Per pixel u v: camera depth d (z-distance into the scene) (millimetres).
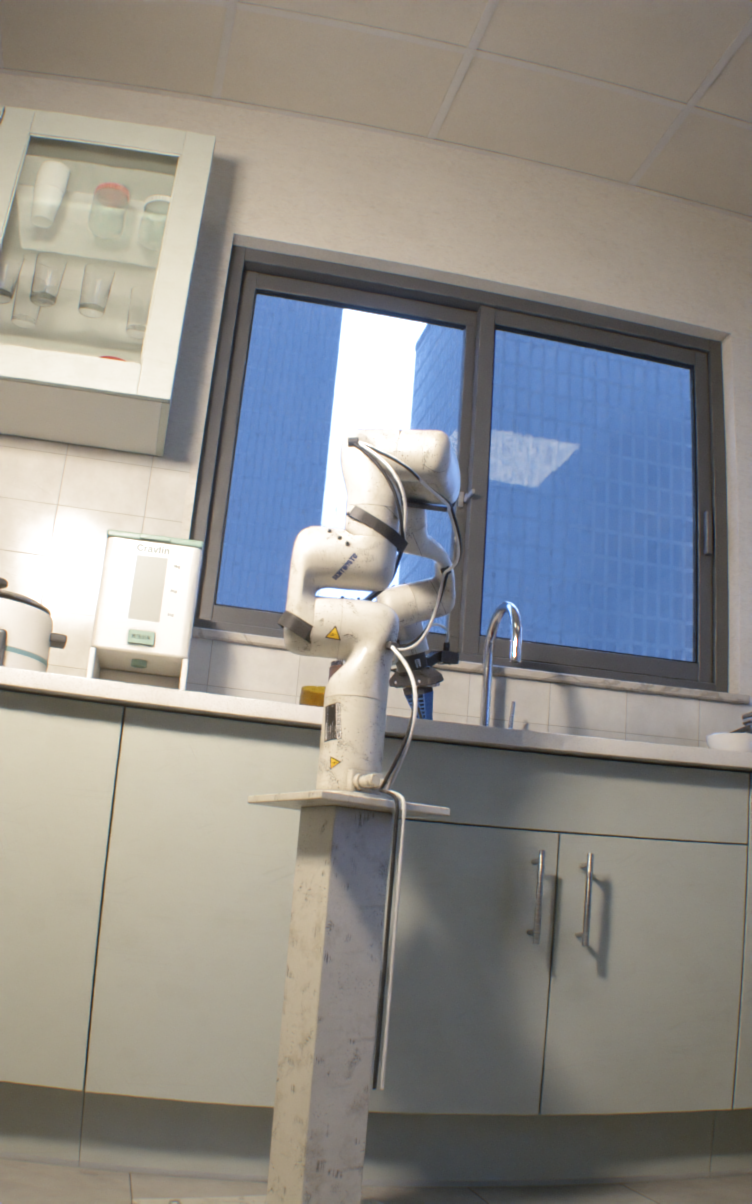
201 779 1910
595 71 2690
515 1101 1871
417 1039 1867
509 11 2516
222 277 2795
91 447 2607
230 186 2871
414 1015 1877
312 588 1729
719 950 2023
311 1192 1459
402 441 1792
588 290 3021
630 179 3110
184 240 2428
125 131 2472
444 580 2020
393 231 2937
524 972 1937
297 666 2573
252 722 1956
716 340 3139
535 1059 1899
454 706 2627
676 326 3090
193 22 2628
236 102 2924
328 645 1712
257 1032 1815
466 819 1989
